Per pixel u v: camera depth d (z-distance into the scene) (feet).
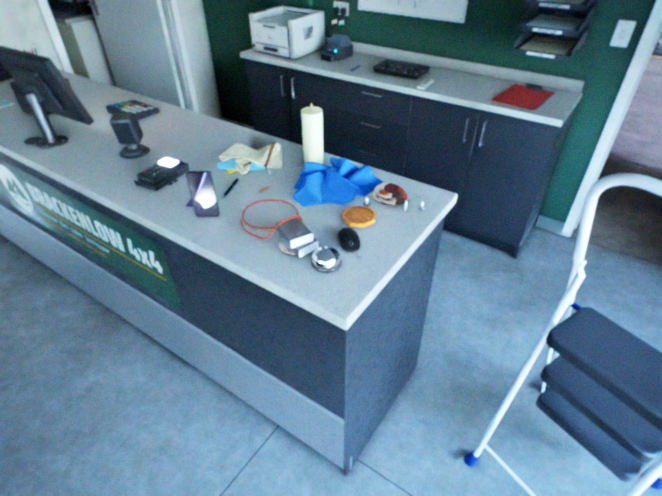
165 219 4.478
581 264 3.964
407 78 8.414
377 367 4.900
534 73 8.013
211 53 12.536
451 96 7.651
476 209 8.641
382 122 8.812
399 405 6.273
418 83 8.187
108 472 5.560
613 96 7.580
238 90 12.706
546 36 7.651
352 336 3.840
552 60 7.814
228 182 5.054
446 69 8.839
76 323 7.503
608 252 8.942
